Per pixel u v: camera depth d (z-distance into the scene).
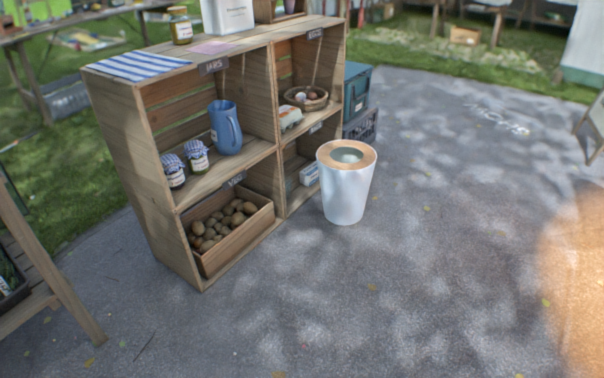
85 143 2.184
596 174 1.895
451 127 2.365
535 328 1.108
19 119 2.562
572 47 2.980
